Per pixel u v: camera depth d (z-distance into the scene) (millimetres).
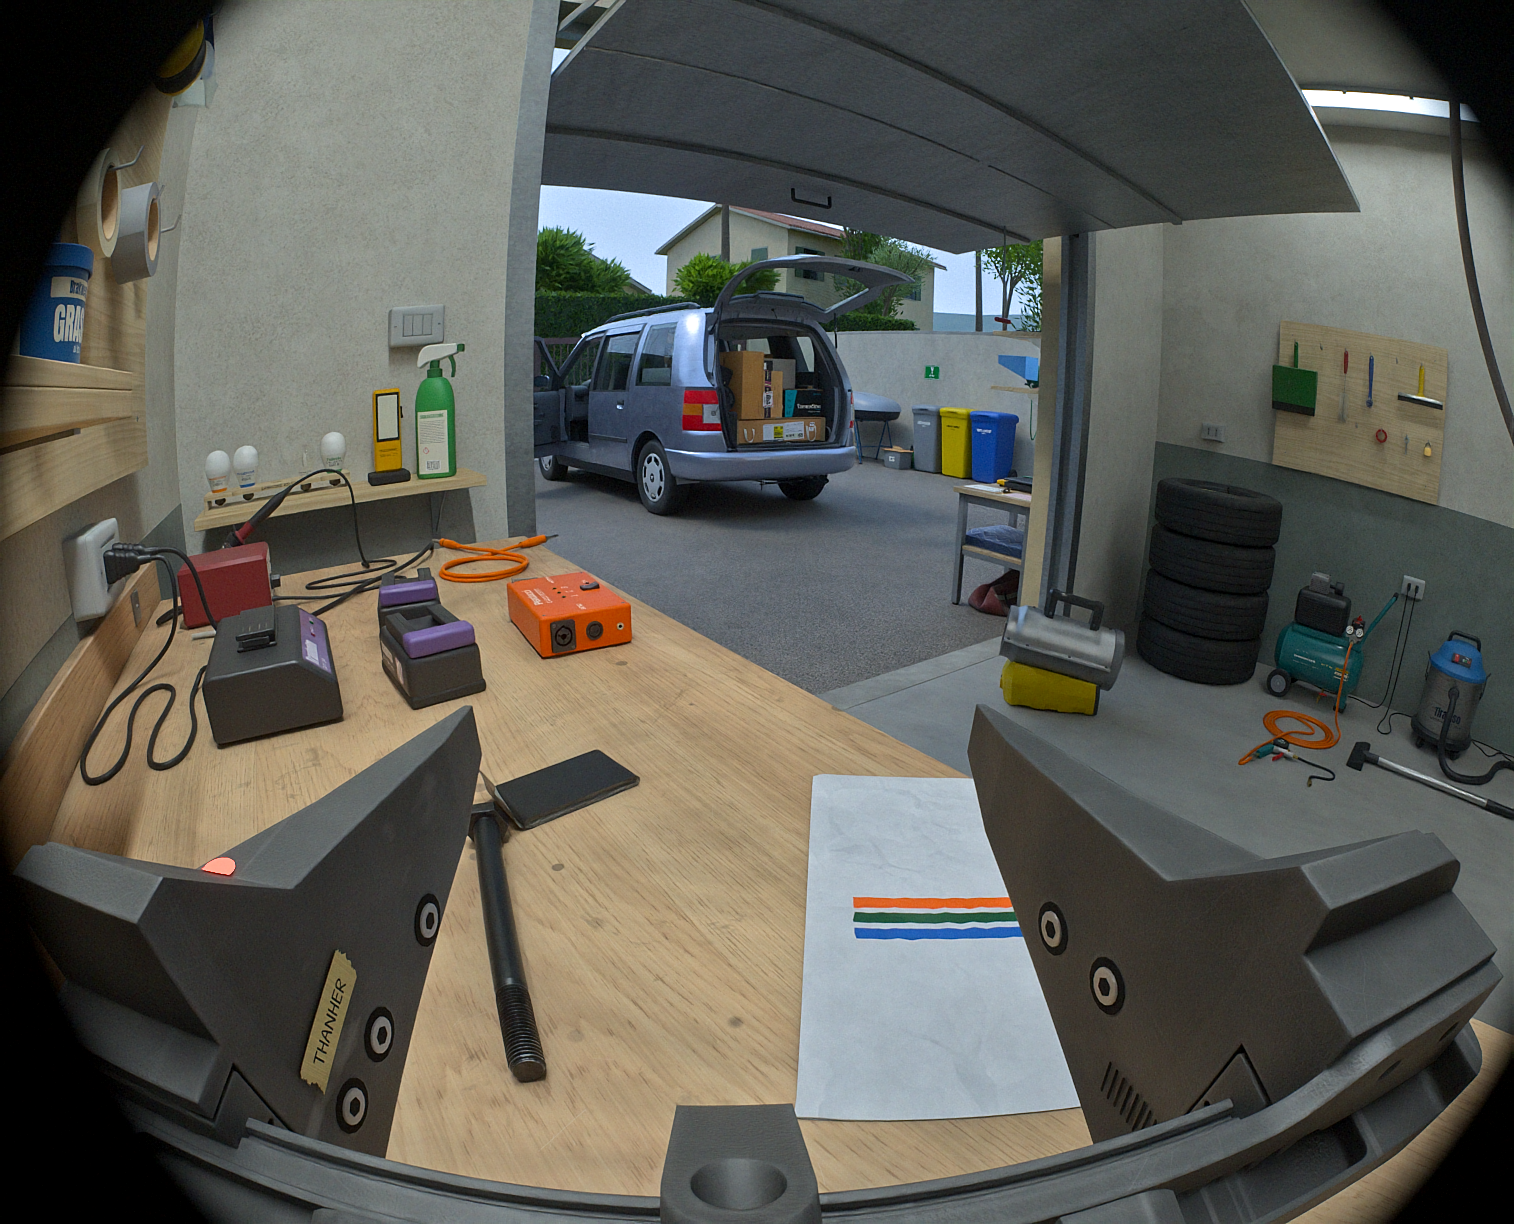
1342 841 1821
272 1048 55
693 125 1805
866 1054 284
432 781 100
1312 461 2923
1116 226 2690
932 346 10201
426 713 577
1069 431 3221
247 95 936
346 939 74
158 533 902
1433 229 2093
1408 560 2601
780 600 4096
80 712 426
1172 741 2546
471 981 306
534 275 1527
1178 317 3379
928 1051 285
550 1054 272
